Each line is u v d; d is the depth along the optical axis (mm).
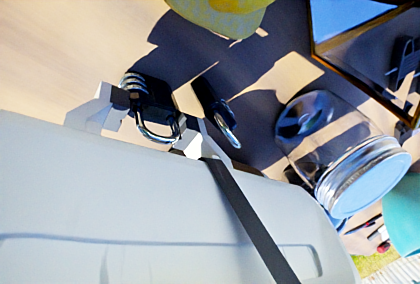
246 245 90
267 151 252
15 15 110
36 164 60
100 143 78
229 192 96
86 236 57
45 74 130
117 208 67
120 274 59
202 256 77
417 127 117
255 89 190
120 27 129
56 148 67
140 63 146
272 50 172
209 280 72
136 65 146
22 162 58
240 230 91
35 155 62
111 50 136
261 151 248
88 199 64
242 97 191
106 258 59
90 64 136
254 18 115
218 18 110
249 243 90
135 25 131
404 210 411
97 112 98
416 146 394
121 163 78
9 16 110
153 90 140
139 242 66
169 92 149
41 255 50
